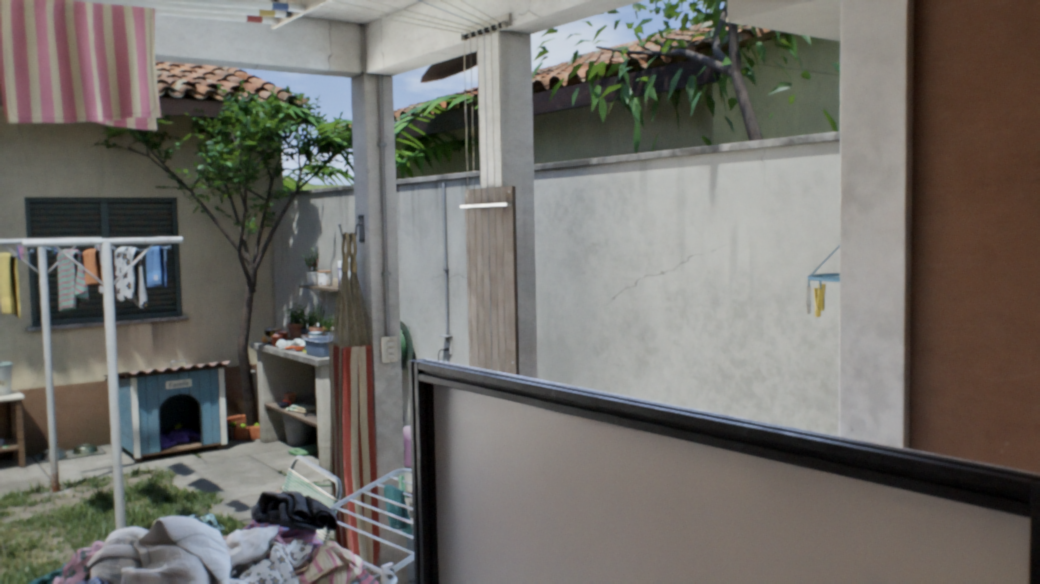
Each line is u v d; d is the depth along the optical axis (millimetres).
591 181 4845
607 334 4813
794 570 1285
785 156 3838
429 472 2005
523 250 3418
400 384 4359
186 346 8131
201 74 8408
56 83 2502
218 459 7176
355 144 4289
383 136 4223
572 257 5010
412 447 2008
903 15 1775
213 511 5846
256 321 8500
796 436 1224
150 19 2629
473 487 1901
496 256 3354
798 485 1271
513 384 1706
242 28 3835
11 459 7314
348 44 4122
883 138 1825
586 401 1548
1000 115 1657
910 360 1829
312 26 4017
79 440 7633
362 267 4304
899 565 1159
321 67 4050
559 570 1695
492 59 3353
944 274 1760
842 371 1932
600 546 1602
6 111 2422
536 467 1731
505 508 1817
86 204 7638
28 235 7378
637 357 4638
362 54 4149
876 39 1824
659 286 4482
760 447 1271
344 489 4233
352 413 4187
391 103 4264
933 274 1778
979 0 1676
